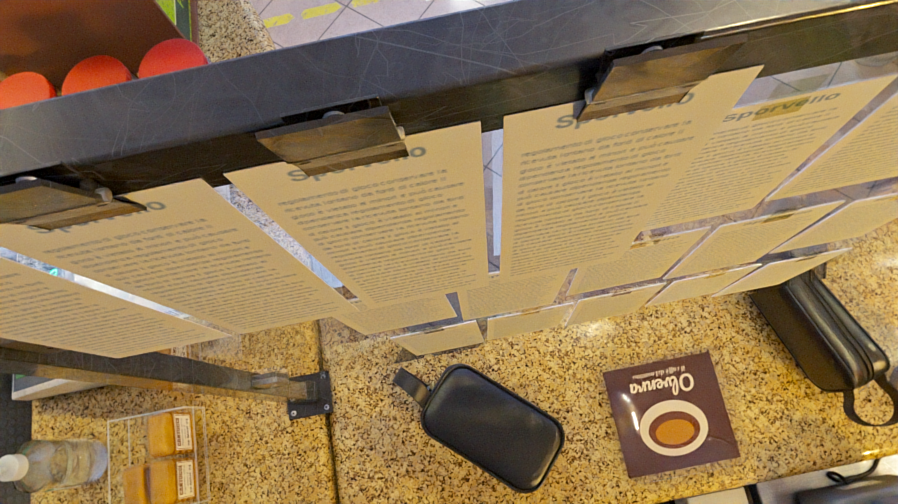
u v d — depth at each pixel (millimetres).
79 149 154
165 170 164
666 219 334
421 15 2392
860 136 263
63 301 252
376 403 885
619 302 587
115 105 157
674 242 390
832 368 760
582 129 186
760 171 284
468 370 831
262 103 154
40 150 155
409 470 854
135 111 156
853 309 870
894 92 2140
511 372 883
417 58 154
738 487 852
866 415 827
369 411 882
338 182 191
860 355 744
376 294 340
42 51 991
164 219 193
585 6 155
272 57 158
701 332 878
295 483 861
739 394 849
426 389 823
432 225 246
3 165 155
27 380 872
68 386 861
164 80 158
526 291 453
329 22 2416
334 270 281
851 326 755
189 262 235
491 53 153
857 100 225
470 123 170
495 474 787
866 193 2040
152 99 157
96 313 277
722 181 288
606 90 150
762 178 295
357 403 887
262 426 888
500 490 837
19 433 1884
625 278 476
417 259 289
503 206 240
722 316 882
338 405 888
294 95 154
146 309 285
